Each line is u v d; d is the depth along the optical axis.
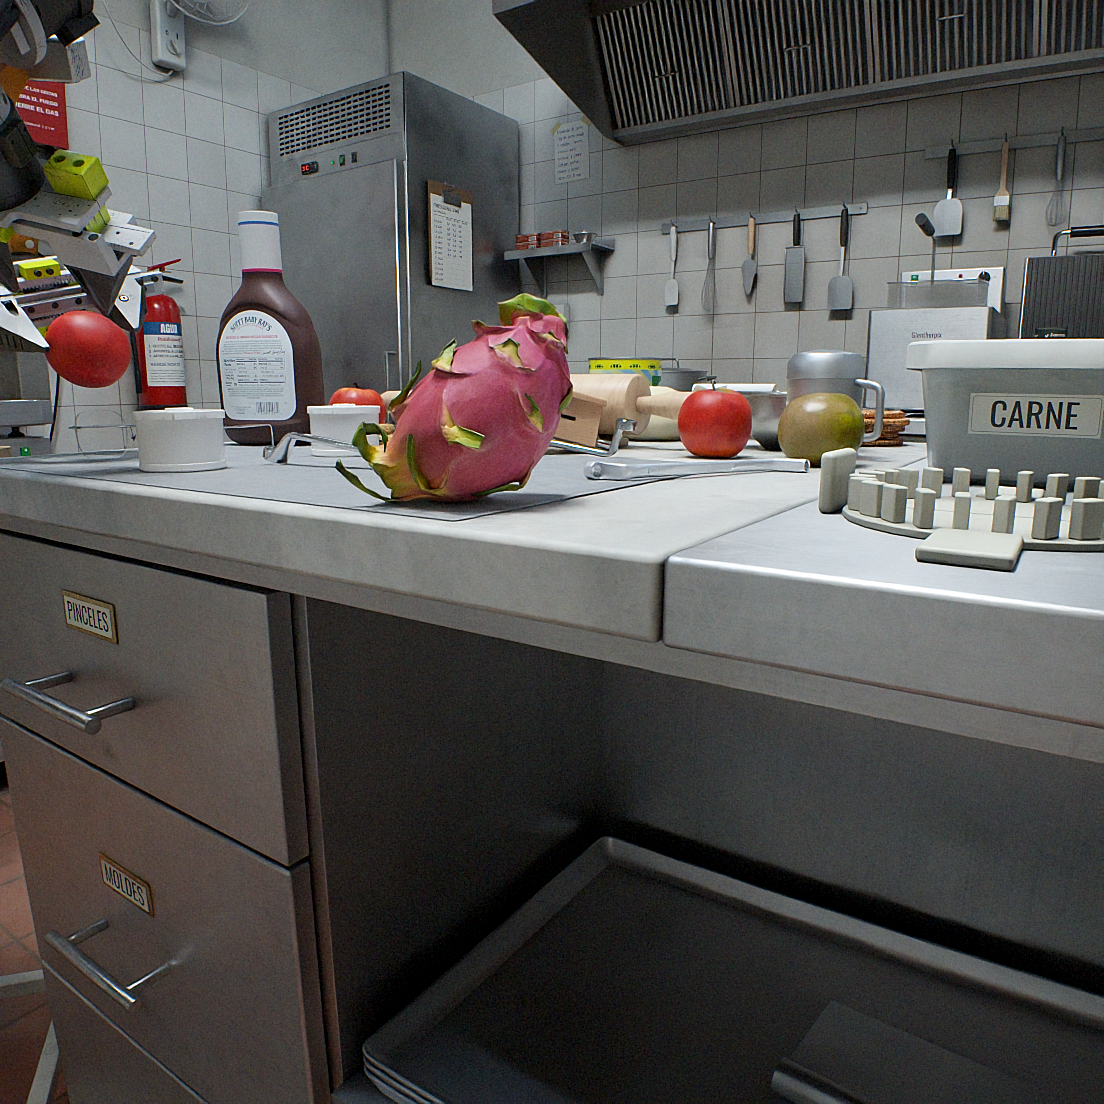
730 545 0.309
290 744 0.486
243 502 0.427
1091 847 0.568
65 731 0.647
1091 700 0.221
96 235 0.509
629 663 0.329
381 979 0.563
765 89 2.427
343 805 0.514
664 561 0.295
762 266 2.612
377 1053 0.531
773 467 0.595
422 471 0.387
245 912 0.533
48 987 0.786
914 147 2.302
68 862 0.693
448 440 0.370
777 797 0.703
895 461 0.694
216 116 2.716
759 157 2.556
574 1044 0.550
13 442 1.762
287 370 0.817
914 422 1.846
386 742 0.542
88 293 0.569
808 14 2.254
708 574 0.281
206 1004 0.591
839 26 2.227
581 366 3.054
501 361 0.382
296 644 0.483
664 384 2.555
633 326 2.906
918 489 0.328
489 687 0.633
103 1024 0.718
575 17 2.474
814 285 2.530
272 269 0.813
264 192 2.861
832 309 2.474
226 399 0.841
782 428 0.636
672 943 0.656
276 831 0.494
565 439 0.742
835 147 2.423
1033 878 0.594
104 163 2.425
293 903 0.501
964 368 0.492
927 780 0.628
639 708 0.768
